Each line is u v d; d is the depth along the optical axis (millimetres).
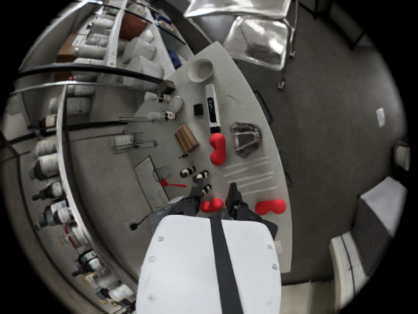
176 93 390
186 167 433
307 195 908
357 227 360
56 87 234
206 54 300
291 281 1013
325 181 781
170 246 64
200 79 327
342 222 621
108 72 253
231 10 190
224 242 68
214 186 390
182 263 53
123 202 557
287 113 895
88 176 428
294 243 1014
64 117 204
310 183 880
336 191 703
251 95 274
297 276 954
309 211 902
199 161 399
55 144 121
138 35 673
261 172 305
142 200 663
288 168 990
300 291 648
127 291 116
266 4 121
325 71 531
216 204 372
